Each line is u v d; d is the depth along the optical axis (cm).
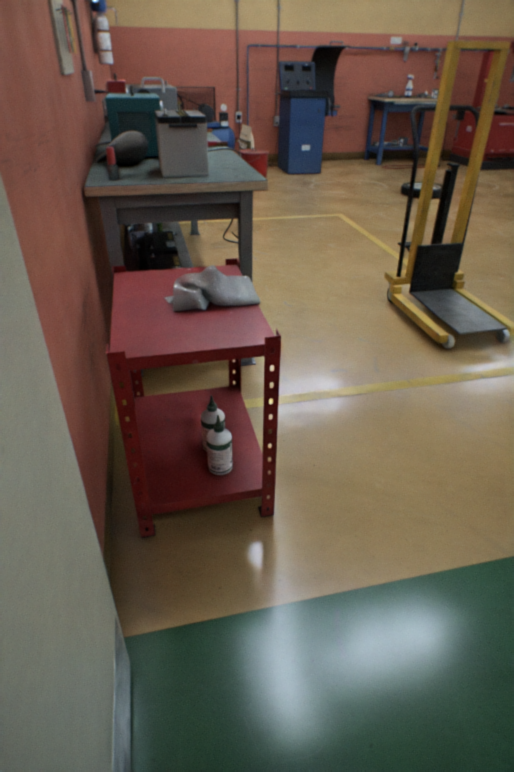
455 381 213.2
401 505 153.1
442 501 154.7
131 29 571.1
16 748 38.8
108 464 154.1
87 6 313.0
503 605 124.9
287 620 120.9
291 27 605.5
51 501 58.5
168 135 172.1
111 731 79.1
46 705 47.6
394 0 614.5
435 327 238.4
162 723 101.8
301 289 298.9
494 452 174.6
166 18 573.0
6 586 40.8
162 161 176.2
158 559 135.5
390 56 647.6
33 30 113.3
